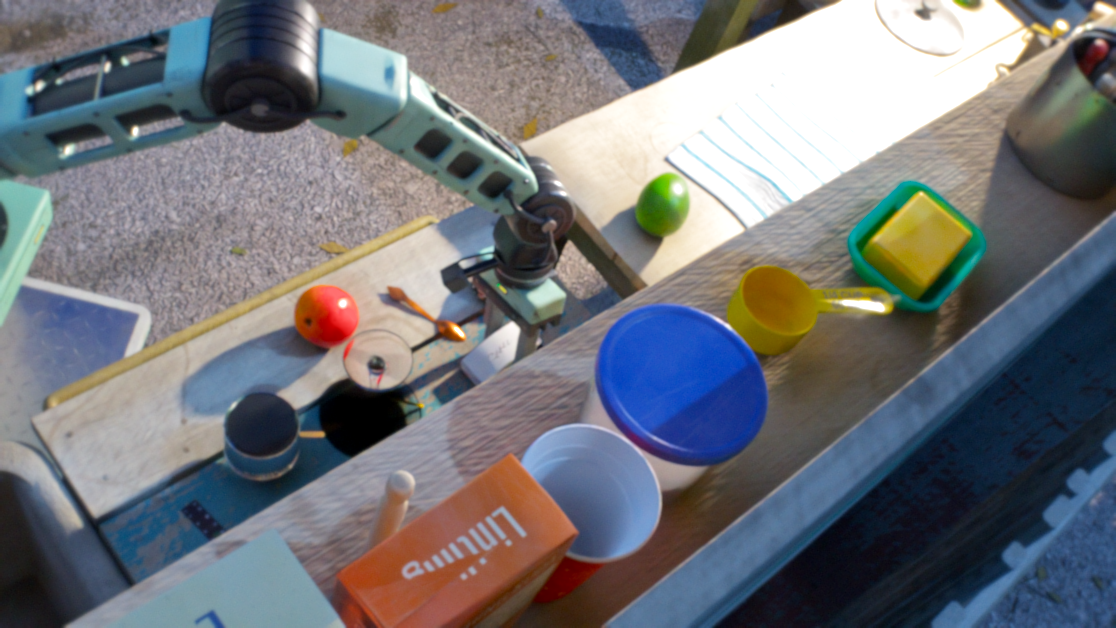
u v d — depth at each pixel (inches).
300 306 51.45
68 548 45.08
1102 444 44.41
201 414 49.79
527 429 29.54
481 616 20.49
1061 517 40.12
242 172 95.03
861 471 18.62
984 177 40.32
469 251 58.74
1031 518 41.41
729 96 65.85
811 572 52.26
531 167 48.21
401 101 41.17
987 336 21.14
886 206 36.59
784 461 31.13
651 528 24.02
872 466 18.74
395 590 19.74
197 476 48.15
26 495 46.05
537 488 21.57
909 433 19.34
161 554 45.89
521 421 29.62
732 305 32.43
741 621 58.34
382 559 19.98
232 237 91.20
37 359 74.01
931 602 42.54
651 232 56.96
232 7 39.16
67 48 97.40
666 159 61.55
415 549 20.25
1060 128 39.61
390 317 55.24
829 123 66.83
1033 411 39.05
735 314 32.24
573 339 31.51
